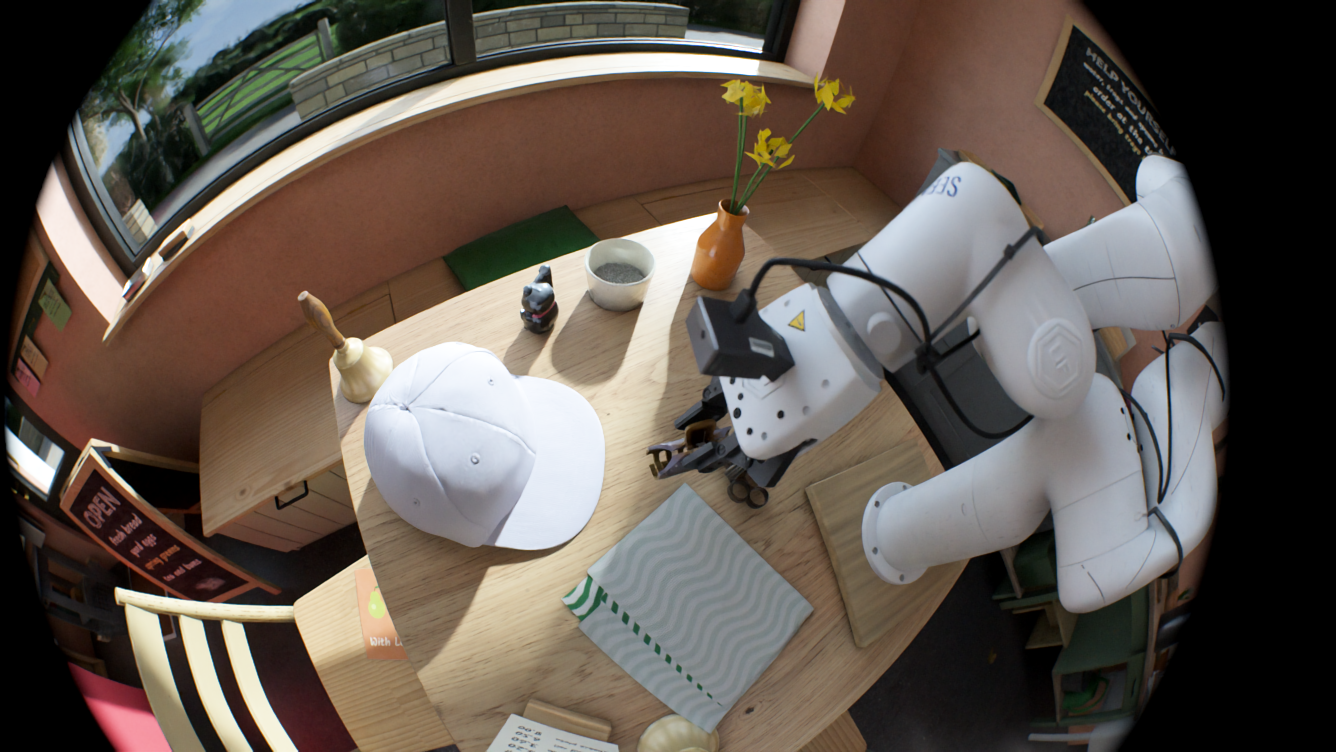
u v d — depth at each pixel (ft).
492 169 2.603
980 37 1.448
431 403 0.969
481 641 1.002
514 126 2.366
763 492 1.264
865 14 2.101
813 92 3.131
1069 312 0.292
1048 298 0.320
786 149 0.976
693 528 1.206
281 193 1.681
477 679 0.940
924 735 2.284
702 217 1.974
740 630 1.052
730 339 0.648
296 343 2.550
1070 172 1.465
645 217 3.386
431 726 1.460
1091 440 0.345
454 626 1.015
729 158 3.675
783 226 3.538
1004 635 2.760
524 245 2.717
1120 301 0.260
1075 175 1.410
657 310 1.628
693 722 0.882
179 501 2.283
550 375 1.450
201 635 0.835
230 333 2.126
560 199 3.213
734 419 0.867
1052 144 1.515
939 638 2.916
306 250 2.167
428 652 0.961
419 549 1.117
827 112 3.494
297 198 1.802
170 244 1.175
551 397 1.374
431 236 2.818
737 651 1.018
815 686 0.959
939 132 3.037
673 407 1.421
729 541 1.182
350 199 2.103
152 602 0.587
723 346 0.633
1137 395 0.258
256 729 1.776
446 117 2.024
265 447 2.108
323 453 2.152
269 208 1.693
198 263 1.497
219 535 2.867
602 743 0.809
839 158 4.432
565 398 1.384
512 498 1.142
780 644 1.023
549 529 1.169
